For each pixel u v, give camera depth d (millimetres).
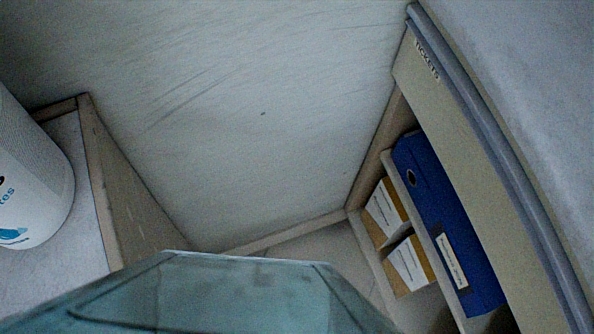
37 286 330
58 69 366
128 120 480
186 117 521
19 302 323
